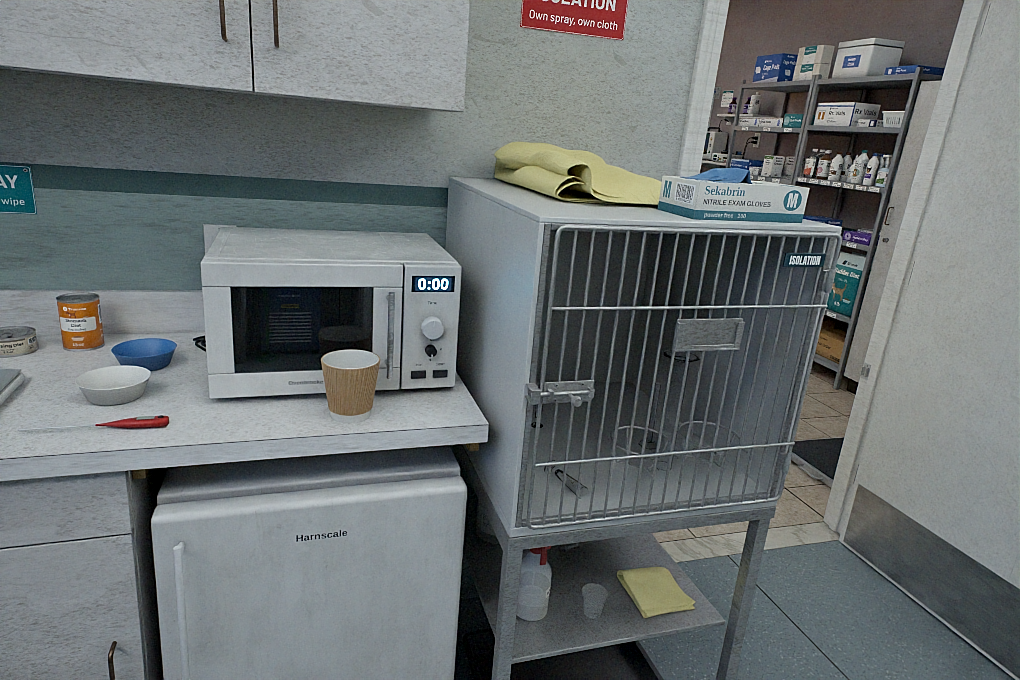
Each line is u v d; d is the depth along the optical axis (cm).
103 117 139.3
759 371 143.0
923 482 218.4
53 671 113.1
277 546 115.9
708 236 112.5
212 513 110.7
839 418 370.0
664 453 123.9
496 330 126.9
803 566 236.6
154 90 140.5
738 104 498.0
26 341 135.3
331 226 160.1
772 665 190.8
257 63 116.4
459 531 126.7
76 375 127.8
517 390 115.5
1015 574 192.4
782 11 514.9
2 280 143.2
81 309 137.3
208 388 126.7
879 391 233.5
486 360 134.0
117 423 108.3
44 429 107.0
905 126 366.2
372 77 122.8
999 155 194.0
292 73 118.6
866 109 404.9
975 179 200.5
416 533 123.9
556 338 185.6
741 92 495.3
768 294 139.8
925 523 218.2
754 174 485.1
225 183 150.1
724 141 571.2
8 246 141.5
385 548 122.8
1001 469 195.0
